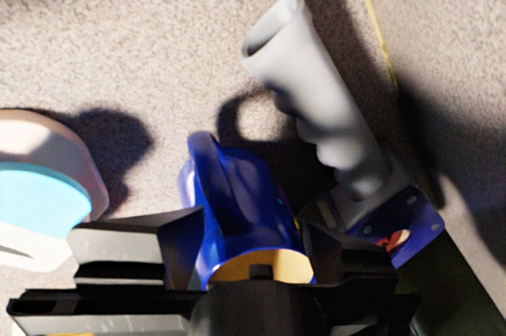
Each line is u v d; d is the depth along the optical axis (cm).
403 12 14.2
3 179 14.6
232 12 16.1
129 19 14.9
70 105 16.7
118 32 15.1
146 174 21.4
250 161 22.1
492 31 8.8
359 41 19.7
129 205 22.8
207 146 16.8
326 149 21.5
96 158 19.4
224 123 20.6
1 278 23.7
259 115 21.1
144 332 13.4
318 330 12.0
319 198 29.0
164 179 22.2
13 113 15.8
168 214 14.4
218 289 11.5
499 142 12.3
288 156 24.7
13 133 15.9
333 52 19.6
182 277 15.3
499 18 8.2
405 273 264.8
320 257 18.0
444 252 260.4
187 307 13.4
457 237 37.2
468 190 20.7
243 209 19.5
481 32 9.3
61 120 17.1
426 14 12.1
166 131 19.7
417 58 15.8
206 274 18.7
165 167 21.5
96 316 11.4
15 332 24.8
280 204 21.8
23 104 15.9
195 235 16.7
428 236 32.6
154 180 22.0
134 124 18.6
